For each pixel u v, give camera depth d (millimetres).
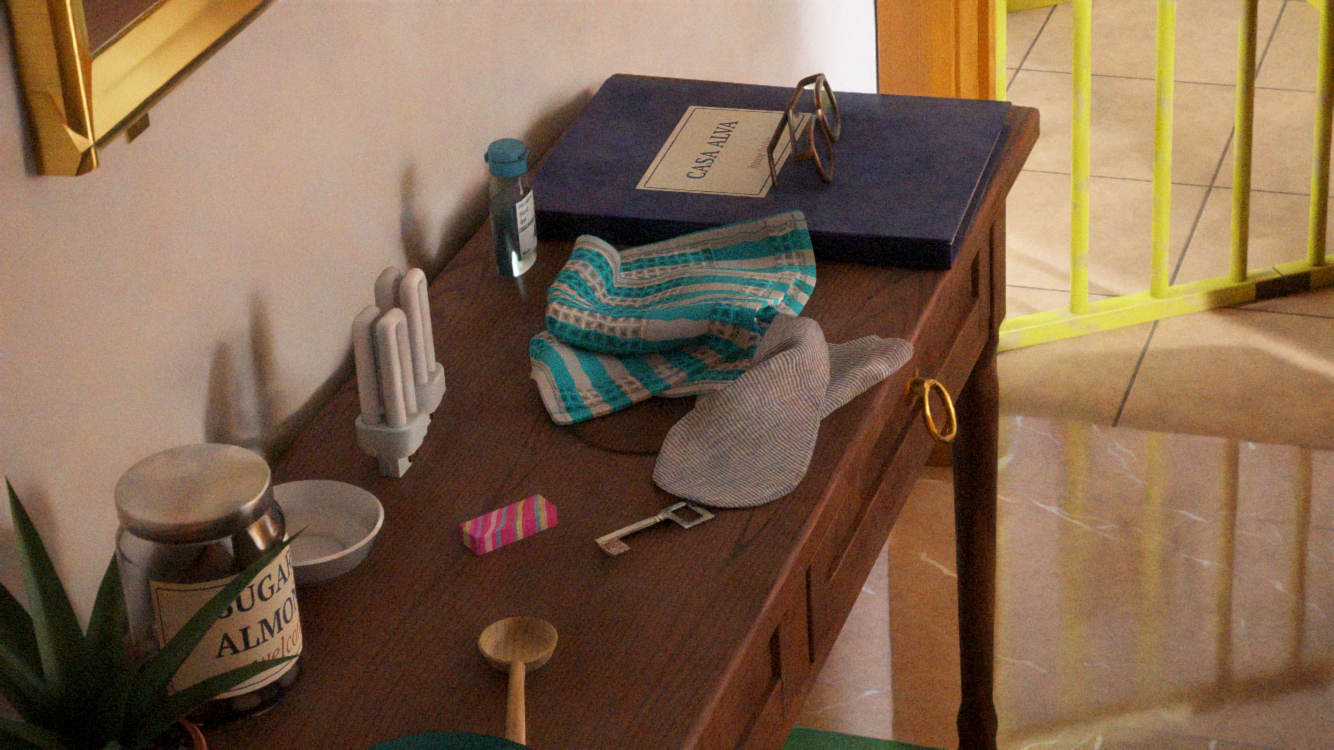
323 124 1788
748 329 1781
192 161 1632
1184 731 2783
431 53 1933
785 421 1715
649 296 1869
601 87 2137
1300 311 3503
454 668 1531
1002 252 2141
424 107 1932
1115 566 3040
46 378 1507
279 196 1741
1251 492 3151
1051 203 3801
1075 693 2847
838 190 1960
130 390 1593
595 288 1870
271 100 1717
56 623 1331
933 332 1868
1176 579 3012
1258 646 2898
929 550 3088
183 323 1643
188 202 1633
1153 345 3451
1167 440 3257
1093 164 3897
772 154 1974
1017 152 2057
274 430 1769
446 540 1642
